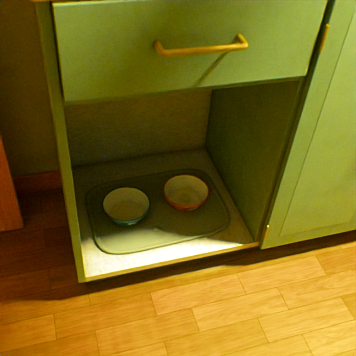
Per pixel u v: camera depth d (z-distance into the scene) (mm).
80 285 1202
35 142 1325
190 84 798
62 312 1143
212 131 1410
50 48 699
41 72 1185
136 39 711
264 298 1210
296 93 909
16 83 1185
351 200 1192
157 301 1183
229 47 726
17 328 1104
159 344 1098
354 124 994
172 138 1441
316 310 1194
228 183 1347
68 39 680
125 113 1324
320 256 1324
